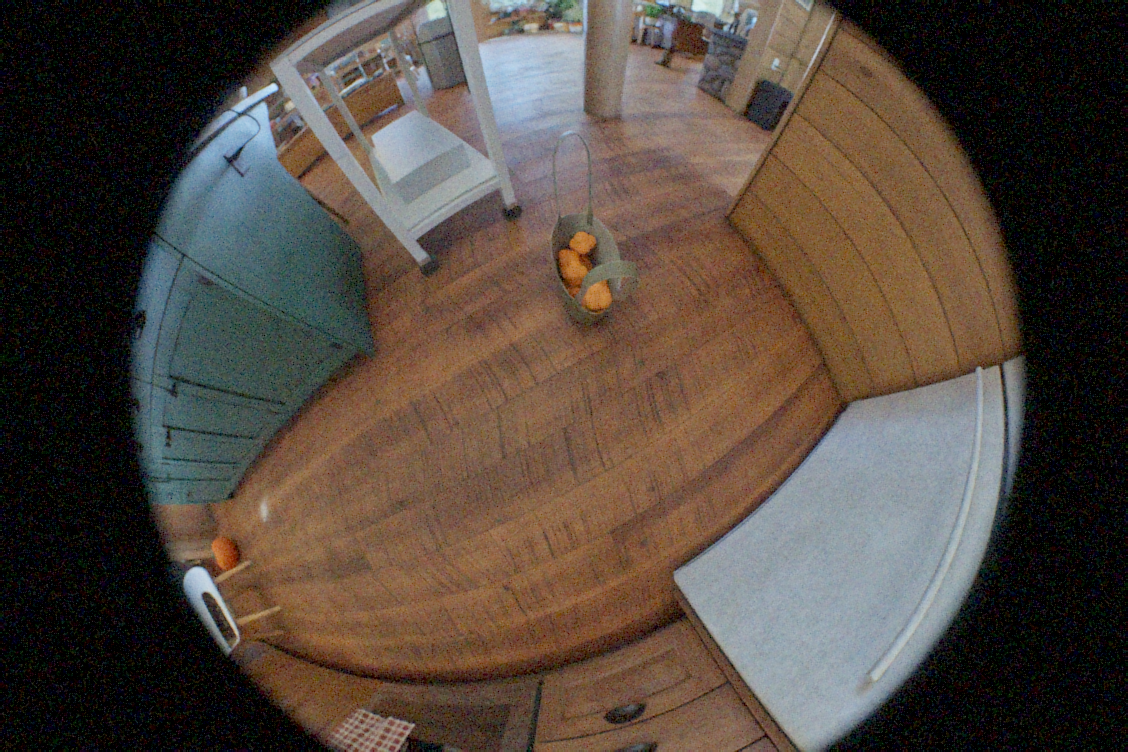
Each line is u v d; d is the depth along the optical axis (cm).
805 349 74.1
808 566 28.1
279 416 54.1
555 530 63.4
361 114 105.7
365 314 74.7
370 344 72.0
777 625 21.3
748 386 71.4
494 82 123.9
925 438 21.4
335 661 38.4
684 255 80.6
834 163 32.2
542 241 81.2
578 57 143.6
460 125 103.8
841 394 69.1
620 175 89.2
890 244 29.6
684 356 73.2
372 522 61.7
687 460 67.2
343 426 68.1
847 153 26.2
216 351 20.2
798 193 50.4
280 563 51.0
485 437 68.4
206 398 20.5
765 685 11.6
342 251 67.6
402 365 72.5
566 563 61.2
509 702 30.7
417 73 159.4
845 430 53.8
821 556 27.6
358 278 76.2
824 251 53.7
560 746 15.3
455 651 51.7
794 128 35.3
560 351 73.3
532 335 74.3
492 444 68.1
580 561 61.4
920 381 32.2
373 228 85.9
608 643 54.5
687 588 45.4
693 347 73.8
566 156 92.2
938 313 20.9
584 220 60.1
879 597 10.0
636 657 40.4
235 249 17.3
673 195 87.2
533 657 52.7
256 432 48.3
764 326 75.6
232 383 29.2
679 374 72.1
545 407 70.2
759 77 76.1
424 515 63.2
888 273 34.4
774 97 80.7
